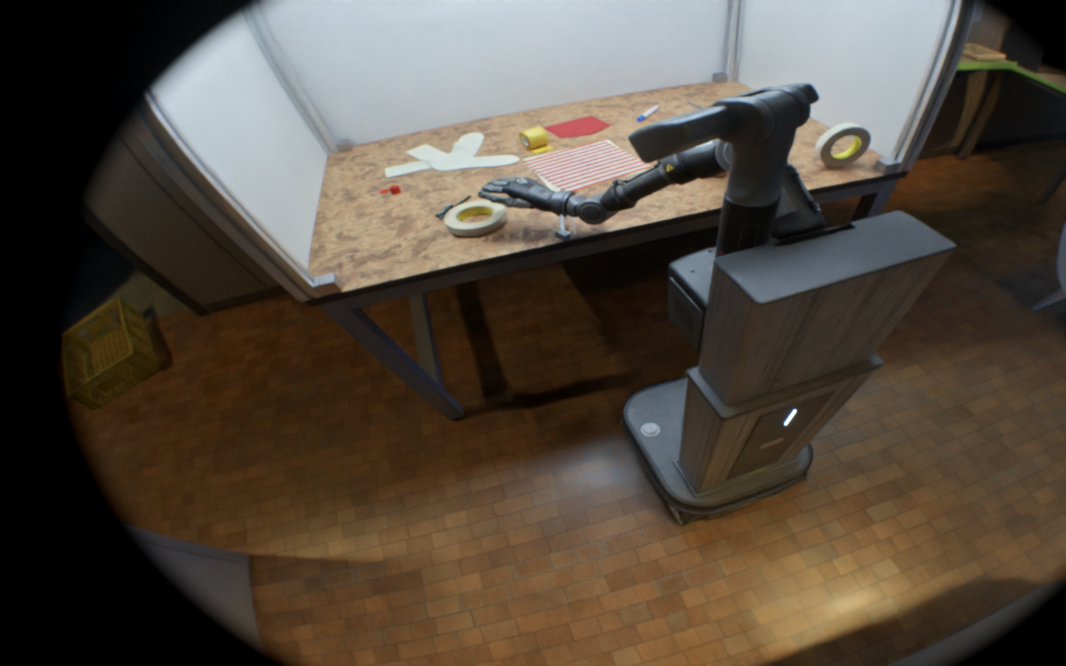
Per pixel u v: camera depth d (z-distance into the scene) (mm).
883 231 475
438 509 1328
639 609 1105
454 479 1394
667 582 1149
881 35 955
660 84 1547
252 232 726
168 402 1667
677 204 1034
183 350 1868
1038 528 1136
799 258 453
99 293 2250
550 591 1150
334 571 1203
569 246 983
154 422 1600
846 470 1328
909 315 1730
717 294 490
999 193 2281
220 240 1737
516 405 1570
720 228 602
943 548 1140
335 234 1053
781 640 1024
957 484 1262
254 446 1510
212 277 1870
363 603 1138
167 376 1766
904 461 1330
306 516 1324
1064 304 1710
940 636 975
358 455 1469
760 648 1015
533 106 1490
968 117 2354
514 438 1482
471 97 1401
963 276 1859
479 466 1420
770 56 1352
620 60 1431
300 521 1313
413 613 1118
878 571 1119
